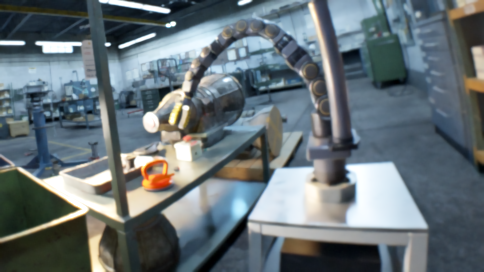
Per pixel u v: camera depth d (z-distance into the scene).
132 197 0.747
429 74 1.087
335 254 0.398
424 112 1.481
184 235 0.981
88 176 1.024
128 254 0.567
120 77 13.668
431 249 0.407
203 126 1.183
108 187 0.825
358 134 1.722
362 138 1.602
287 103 4.565
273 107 1.789
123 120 7.515
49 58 11.222
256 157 1.842
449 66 0.792
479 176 0.533
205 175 0.855
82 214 0.485
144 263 0.751
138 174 0.940
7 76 9.785
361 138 1.611
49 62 11.119
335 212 0.416
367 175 0.498
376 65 3.113
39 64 10.840
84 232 0.484
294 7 6.747
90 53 0.752
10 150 4.379
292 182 0.653
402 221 0.280
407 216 0.283
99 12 0.725
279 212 0.516
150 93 5.708
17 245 0.387
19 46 10.412
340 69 0.458
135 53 12.929
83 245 0.474
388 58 2.938
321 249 0.438
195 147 1.053
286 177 0.704
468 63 0.636
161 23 9.804
